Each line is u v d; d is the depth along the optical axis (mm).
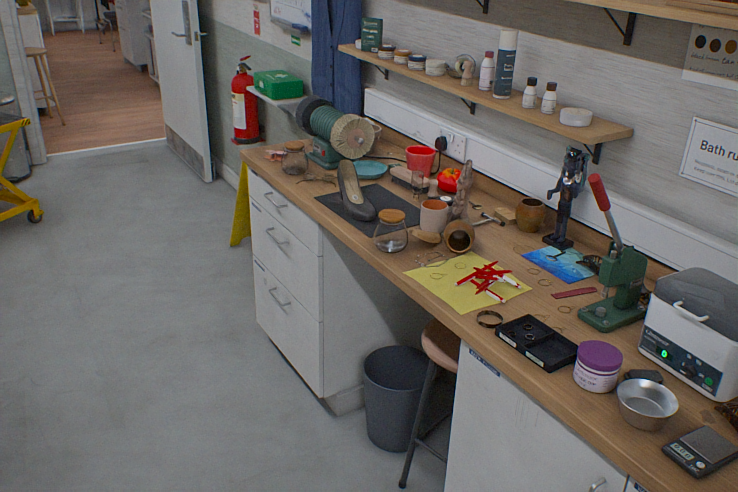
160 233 3919
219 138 4635
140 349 2920
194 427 2503
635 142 1746
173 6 4354
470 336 1541
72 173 4708
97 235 3873
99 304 3228
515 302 1660
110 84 6903
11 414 2536
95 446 2403
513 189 2160
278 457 2381
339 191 2246
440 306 1633
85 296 3288
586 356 1347
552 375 1406
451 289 1705
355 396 2583
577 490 1373
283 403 2635
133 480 2269
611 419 1291
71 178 4626
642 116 1711
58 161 4908
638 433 1258
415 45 2468
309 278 2334
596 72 1803
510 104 1914
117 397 2639
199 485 2258
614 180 1831
